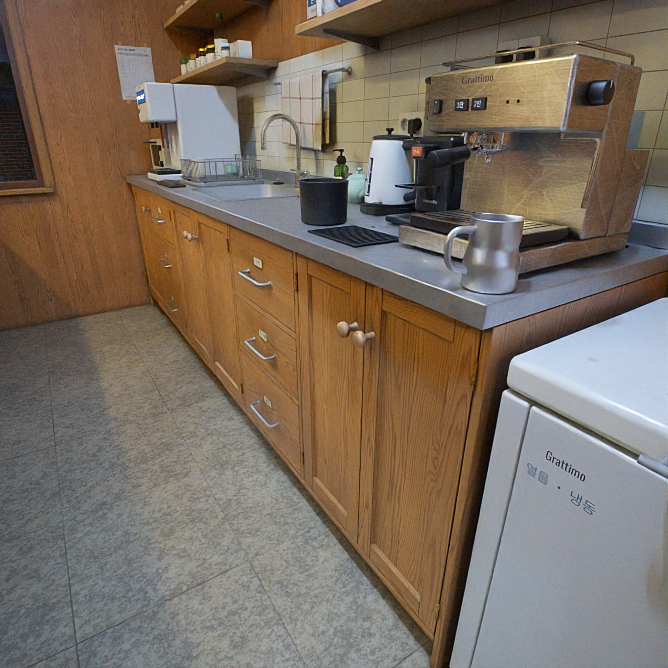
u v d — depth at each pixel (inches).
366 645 40.88
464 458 29.37
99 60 100.75
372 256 33.58
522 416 25.30
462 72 30.57
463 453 29.50
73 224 109.39
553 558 25.55
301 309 45.20
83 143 104.71
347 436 43.57
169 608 44.06
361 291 35.38
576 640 25.33
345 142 71.42
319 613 43.76
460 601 35.97
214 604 44.53
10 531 52.48
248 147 103.33
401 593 40.67
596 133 28.41
